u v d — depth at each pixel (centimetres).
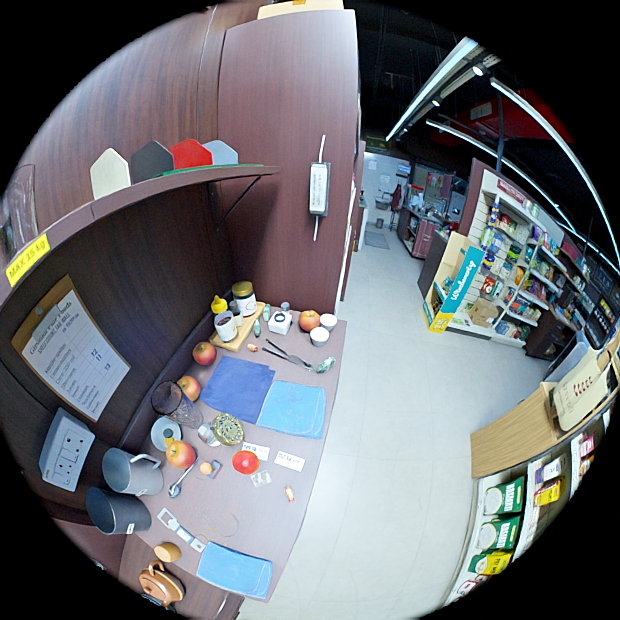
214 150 28.6
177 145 21.1
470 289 173.1
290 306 72.2
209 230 49.2
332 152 34.7
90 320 18.2
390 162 366.2
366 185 433.5
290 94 24.4
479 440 79.7
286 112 28.6
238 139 35.3
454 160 284.9
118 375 24.8
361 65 93.4
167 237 35.0
